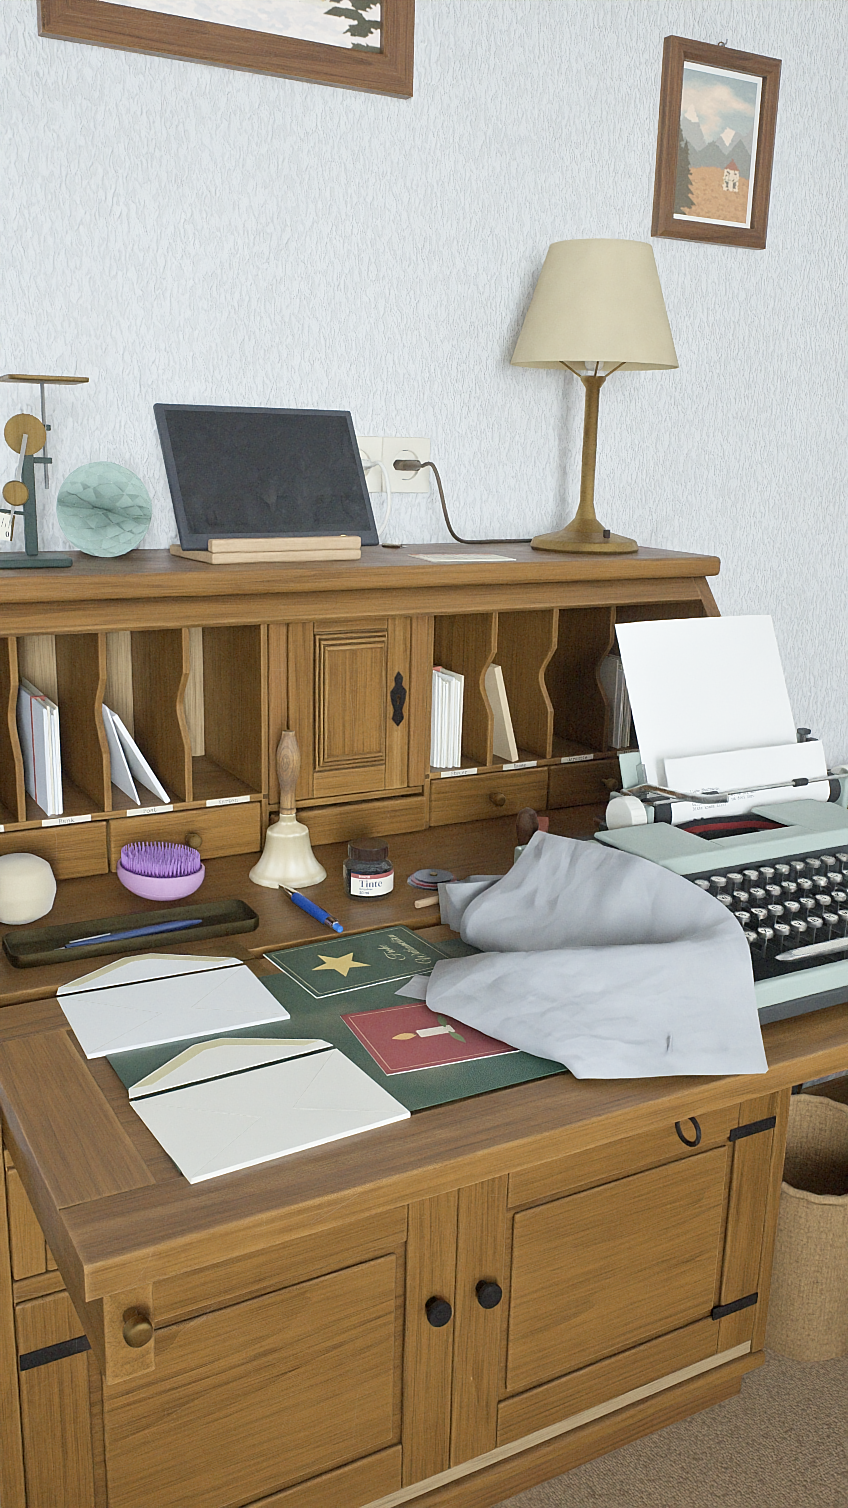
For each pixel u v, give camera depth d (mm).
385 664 1440
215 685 1505
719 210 1790
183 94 1407
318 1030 999
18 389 1393
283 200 1489
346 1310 1280
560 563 1461
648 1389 1547
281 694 1386
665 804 1199
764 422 1926
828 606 2083
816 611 2072
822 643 2095
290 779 1315
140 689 1472
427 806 1518
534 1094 912
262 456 1384
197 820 1373
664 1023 952
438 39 1537
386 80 1497
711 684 1295
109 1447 1178
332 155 1506
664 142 1708
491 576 1417
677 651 1279
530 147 1630
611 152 1690
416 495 1663
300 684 1397
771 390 1919
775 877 1159
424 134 1556
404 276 1585
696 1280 1540
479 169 1602
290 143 1478
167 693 1383
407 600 1375
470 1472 1426
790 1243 1689
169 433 1332
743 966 973
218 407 1370
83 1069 931
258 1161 817
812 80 1825
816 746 1307
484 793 1553
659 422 1830
